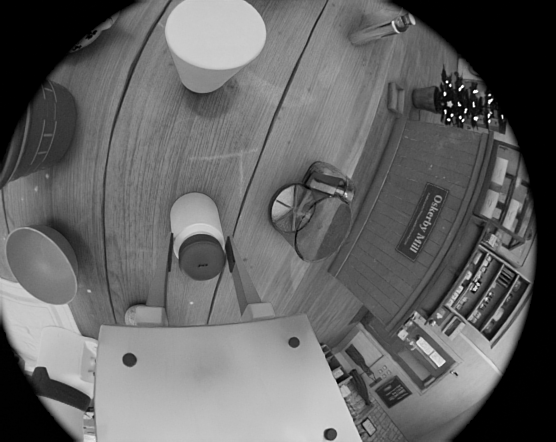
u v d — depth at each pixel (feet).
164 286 0.325
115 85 0.345
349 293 7.777
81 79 0.264
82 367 0.585
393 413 6.765
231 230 0.828
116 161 0.486
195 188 0.668
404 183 3.891
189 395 0.166
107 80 0.320
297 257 1.095
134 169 0.532
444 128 2.682
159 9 0.231
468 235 2.399
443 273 2.855
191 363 0.200
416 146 3.491
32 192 0.339
